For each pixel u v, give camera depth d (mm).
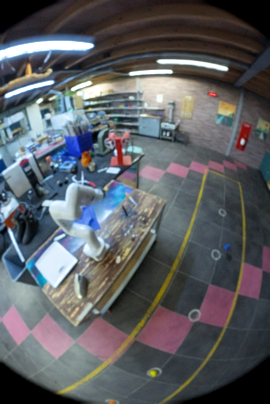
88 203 648
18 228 846
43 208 1070
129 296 1166
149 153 3649
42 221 1011
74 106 3739
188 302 1046
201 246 1561
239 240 1522
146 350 652
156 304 1079
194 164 3182
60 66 1558
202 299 1038
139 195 1212
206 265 1351
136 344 720
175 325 861
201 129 3818
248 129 2678
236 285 1044
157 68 2478
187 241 1643
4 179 1001
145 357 576
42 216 1055
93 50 1129
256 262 1179
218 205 2093
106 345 698
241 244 1465
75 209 480
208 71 1829
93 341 722
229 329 619
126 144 1550
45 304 968
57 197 1246
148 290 1211
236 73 1185
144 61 2102
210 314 869
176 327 840
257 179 2746
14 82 628
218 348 457
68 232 626
